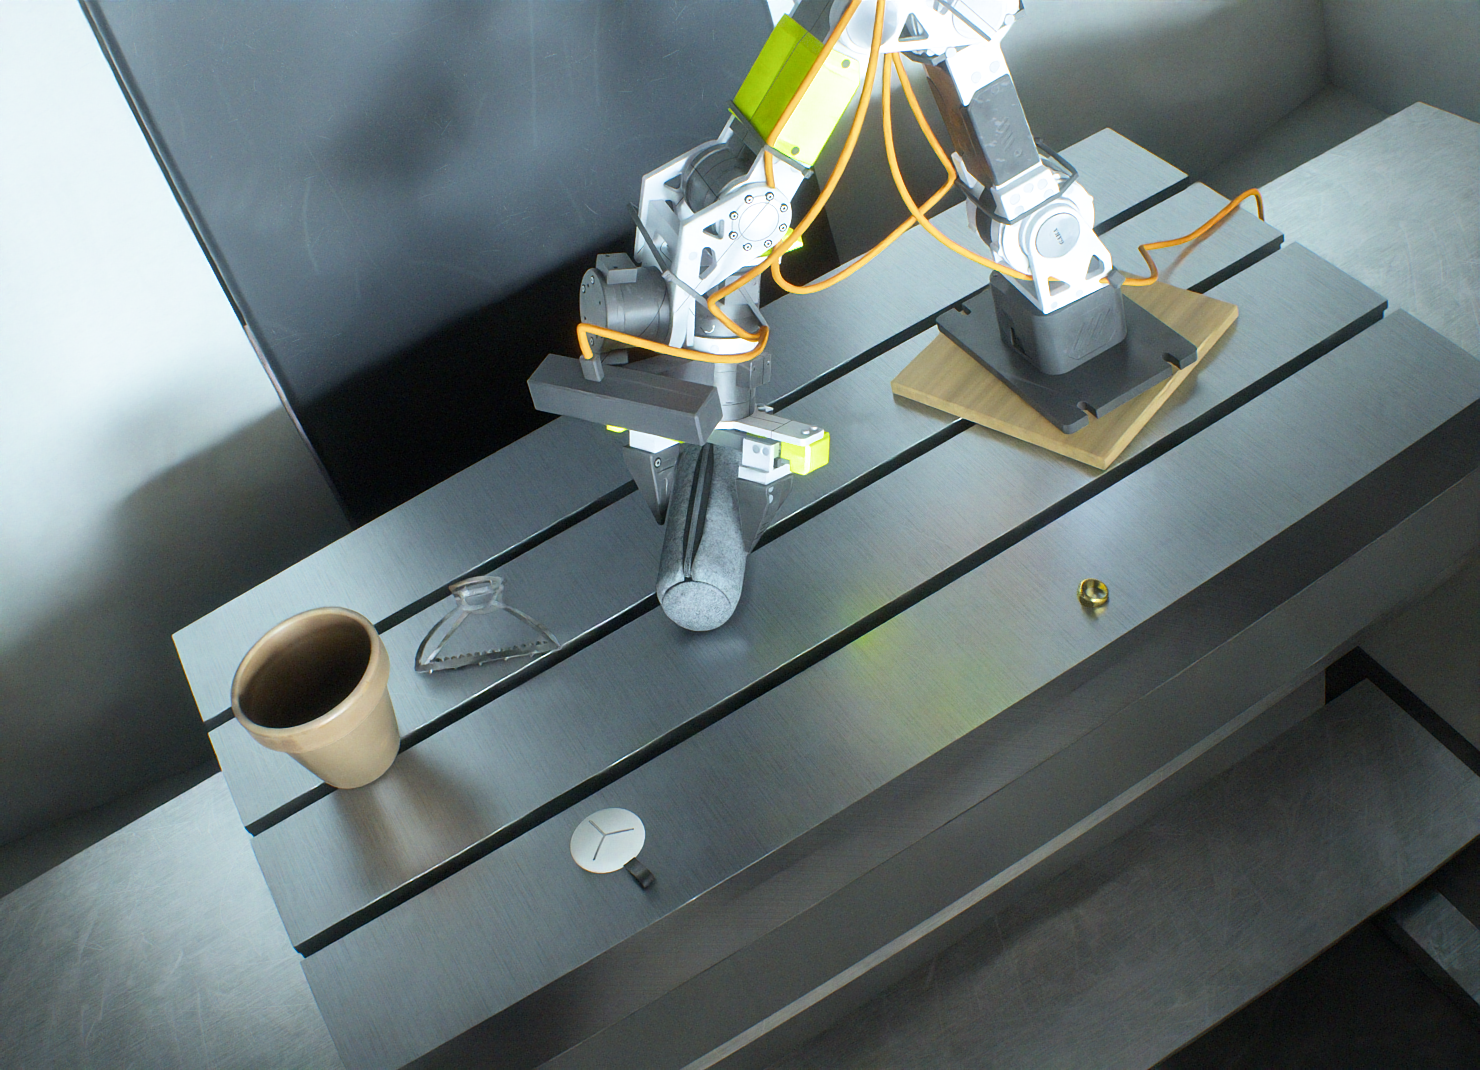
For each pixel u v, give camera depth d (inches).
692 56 63.60
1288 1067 46.82
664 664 47.19
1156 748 47.71
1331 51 80.46
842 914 44.68
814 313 56.90
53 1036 48.48
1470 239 58.49
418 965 41.78
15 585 62.46
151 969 49.70
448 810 45.27
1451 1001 46.71
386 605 51.79
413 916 42.95
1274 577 46.04
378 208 60.83
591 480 53.57
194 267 59.40
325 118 57.86
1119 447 48.40
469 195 62.36
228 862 52.74
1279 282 52.31
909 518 48.89
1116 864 50.18
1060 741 45.18
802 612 47.31
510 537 52.60
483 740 46.80
